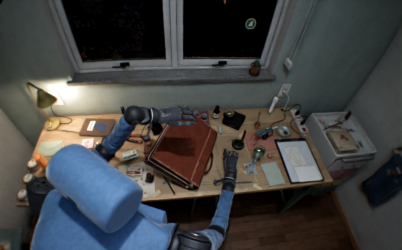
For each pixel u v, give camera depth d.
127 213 0.423
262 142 1.391
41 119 1.429
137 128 1.398
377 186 1.366
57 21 0.995
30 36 0.958
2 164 1.273
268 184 1.199
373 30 1.164
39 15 0.888
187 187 1.132
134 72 1.298
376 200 1.360
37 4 0.845
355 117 1.651
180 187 1.152
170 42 1.211
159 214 0.612
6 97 1.223
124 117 0.724
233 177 1.105
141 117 0.731
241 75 1.355
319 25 1.124
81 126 1.375
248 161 1.291
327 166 1.401
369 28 1.152
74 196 0.385
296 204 1.901
